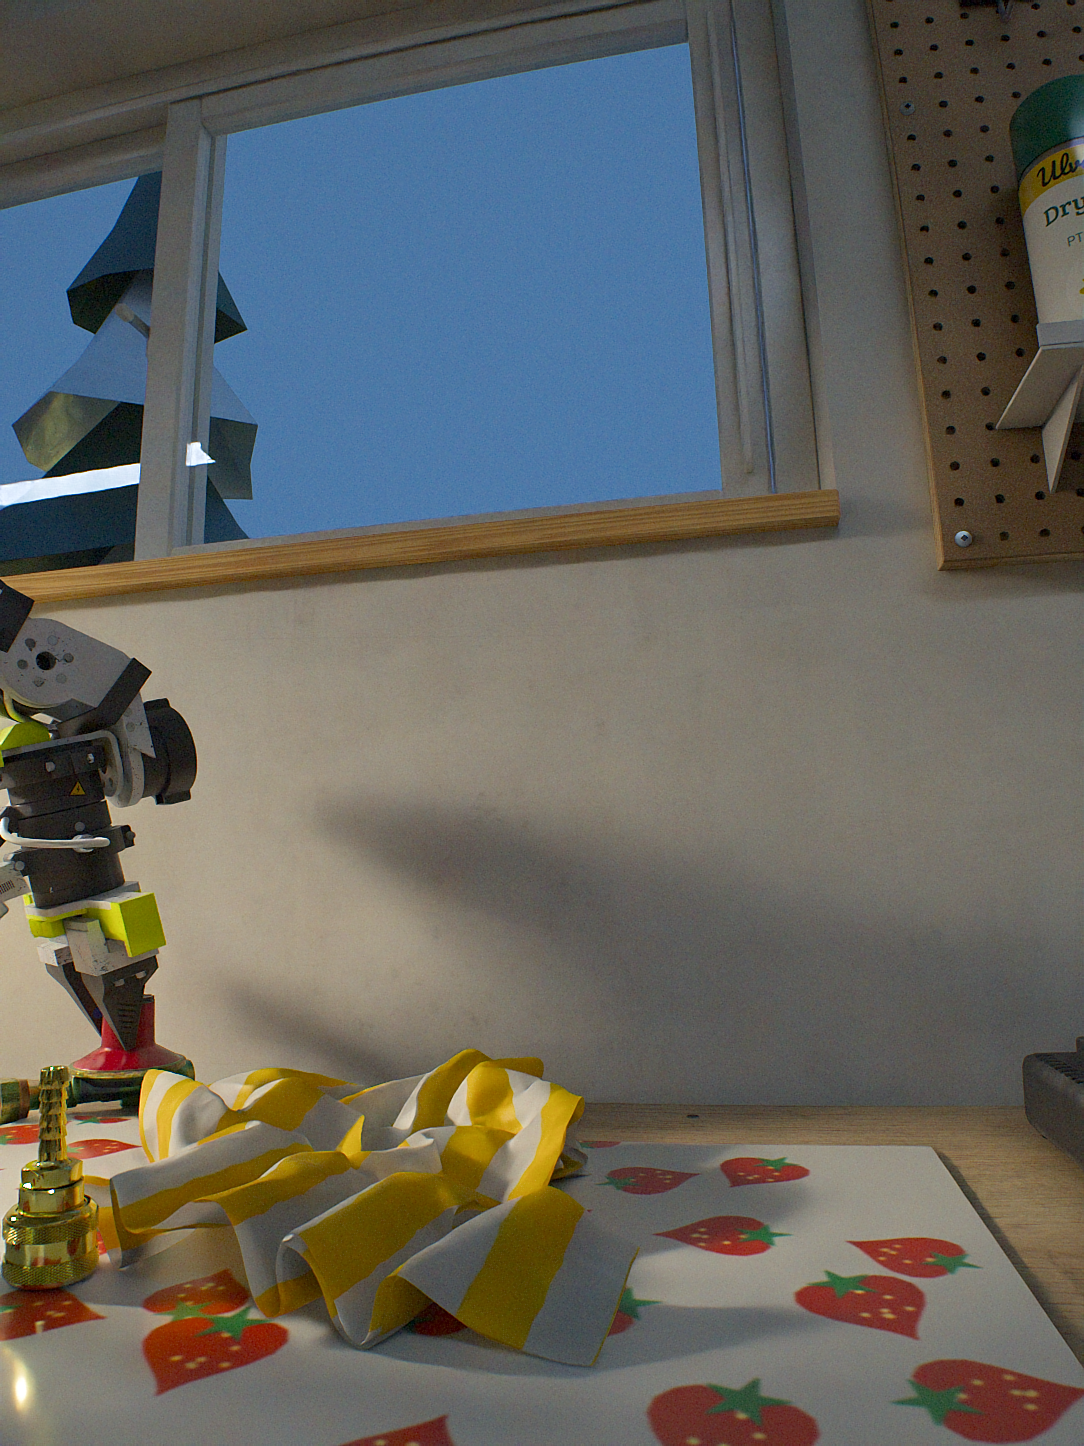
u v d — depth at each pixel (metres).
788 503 0.634
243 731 0.710
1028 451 0.596
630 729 0.648
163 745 0.624
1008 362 0.607
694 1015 0.611
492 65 0.882
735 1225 0.372
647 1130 0.528
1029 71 0.634
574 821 0.647
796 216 0.764
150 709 0.640
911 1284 0.309
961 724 0.603
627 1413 0.239
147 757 0.615
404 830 0.671
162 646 0.736
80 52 0.924
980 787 0.595
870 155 0.675
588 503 0.782
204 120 0.935
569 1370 0.263
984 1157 0.452
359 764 0.686
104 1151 0.489
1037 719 0.594
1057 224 0.541
